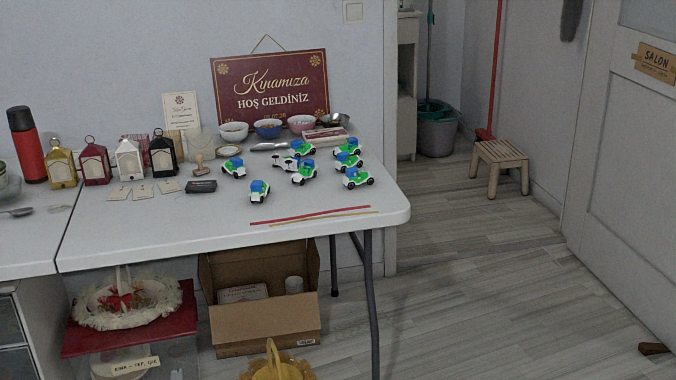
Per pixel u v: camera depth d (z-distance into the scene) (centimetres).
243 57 208.0
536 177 320.8
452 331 228.5
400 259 274.0
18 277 144.3
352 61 218.5
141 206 167.4
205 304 248.3
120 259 147.9
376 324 181.0
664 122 205.4
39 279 187.9
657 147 210.3
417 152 383.6
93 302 201.6
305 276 242.2
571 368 208.8
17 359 195.4
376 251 256.5
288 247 235.6
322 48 212.6
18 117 173.9
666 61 198.7
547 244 280.2
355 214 158.6
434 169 359.6
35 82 198.8
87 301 199.2
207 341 228.6
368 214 158.4
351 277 258.0
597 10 240.2
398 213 159.3
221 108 211.1
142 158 187.7
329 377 209.3
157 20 198.5
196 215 161.5
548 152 305.7
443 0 376.5
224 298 230.0
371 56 219.2
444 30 385.0
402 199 165.3
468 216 307.2
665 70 199.6
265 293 231.9
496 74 351.0
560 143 293.8
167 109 209.7
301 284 233.5
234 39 206.4
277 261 236.8
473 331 228.0
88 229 156.8
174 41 202.5
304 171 176.2
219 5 200.6
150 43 201.2
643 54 209.4
